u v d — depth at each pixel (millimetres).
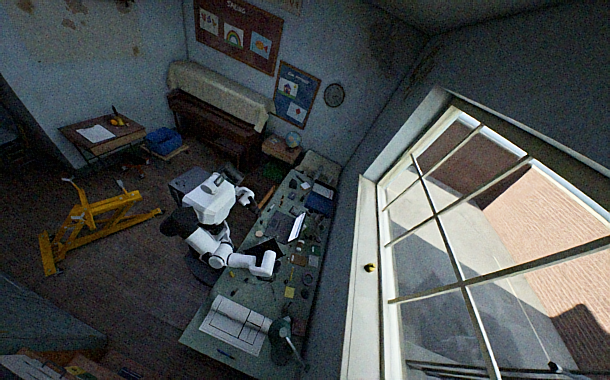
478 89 692
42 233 1415
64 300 1278
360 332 775
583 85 350
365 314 839
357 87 2129
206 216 865
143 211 1972
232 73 2483
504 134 661
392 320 838
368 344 753
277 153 2616
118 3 1528
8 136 1443
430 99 1156
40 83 1308
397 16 1586
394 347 757
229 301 1072
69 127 1578
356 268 998
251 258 843
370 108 2240
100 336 1141
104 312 1332
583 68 360
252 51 2196
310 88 2287
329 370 772
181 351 1360
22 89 1226
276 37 2019
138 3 1670
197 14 2086
